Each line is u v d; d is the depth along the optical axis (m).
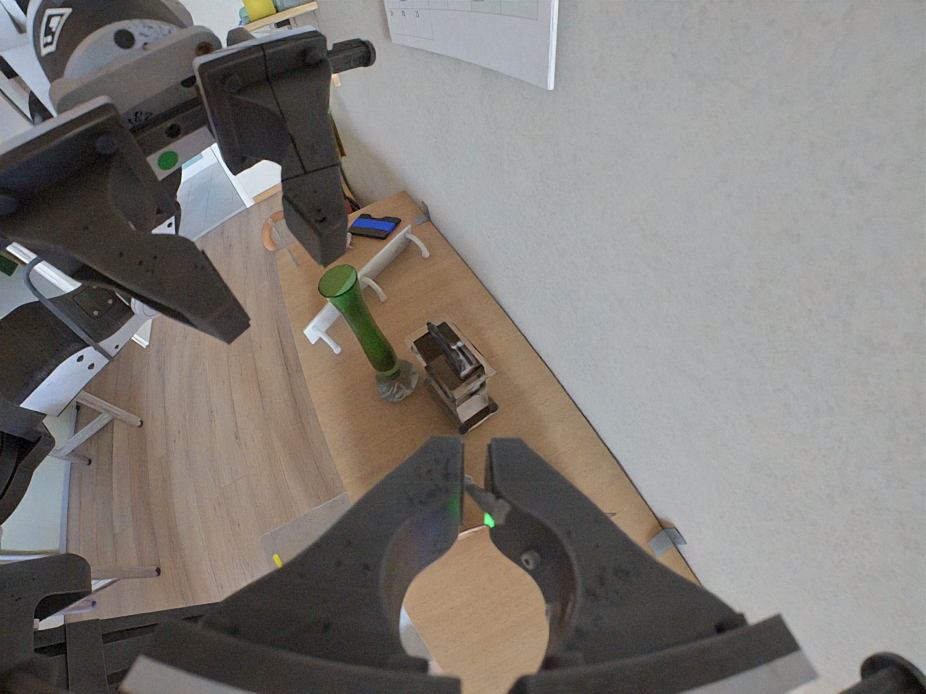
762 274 0.124
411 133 0.451
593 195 0.208
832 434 0.113
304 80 0.079
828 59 0.056
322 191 0.077
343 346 0.477
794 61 0.065
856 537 0.107
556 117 0.193
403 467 0.079
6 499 0.113
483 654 0.279
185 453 1.277
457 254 0.549
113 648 0.129
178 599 0.937
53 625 0.761
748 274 0.131
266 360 1.503
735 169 0.110
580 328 0.320
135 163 0.061
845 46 0.050
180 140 0.083
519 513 0.070
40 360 0.132
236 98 0.070
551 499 0.071
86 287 0.180
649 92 0.124
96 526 1.069
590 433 0.394
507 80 0.208
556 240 0.280
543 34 0.142
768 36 0.066
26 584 0.093
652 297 0.208
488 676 0.265
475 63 0.211
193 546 1.060
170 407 1.406
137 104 0.063
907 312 0.068
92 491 1.163
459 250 0.541
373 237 0.583
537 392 0.425
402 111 0.432
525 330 0.456
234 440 1.306
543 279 0.339
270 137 0.085
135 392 1.470
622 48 0.119
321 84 0.082
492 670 0.269
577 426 0.400
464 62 0.236
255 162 0.099
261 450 1.280
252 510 1.151
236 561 1.041
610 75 0.136
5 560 0.718
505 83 0.212
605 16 0.113
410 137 0.464
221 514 1.137
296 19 0.813
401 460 0.393
